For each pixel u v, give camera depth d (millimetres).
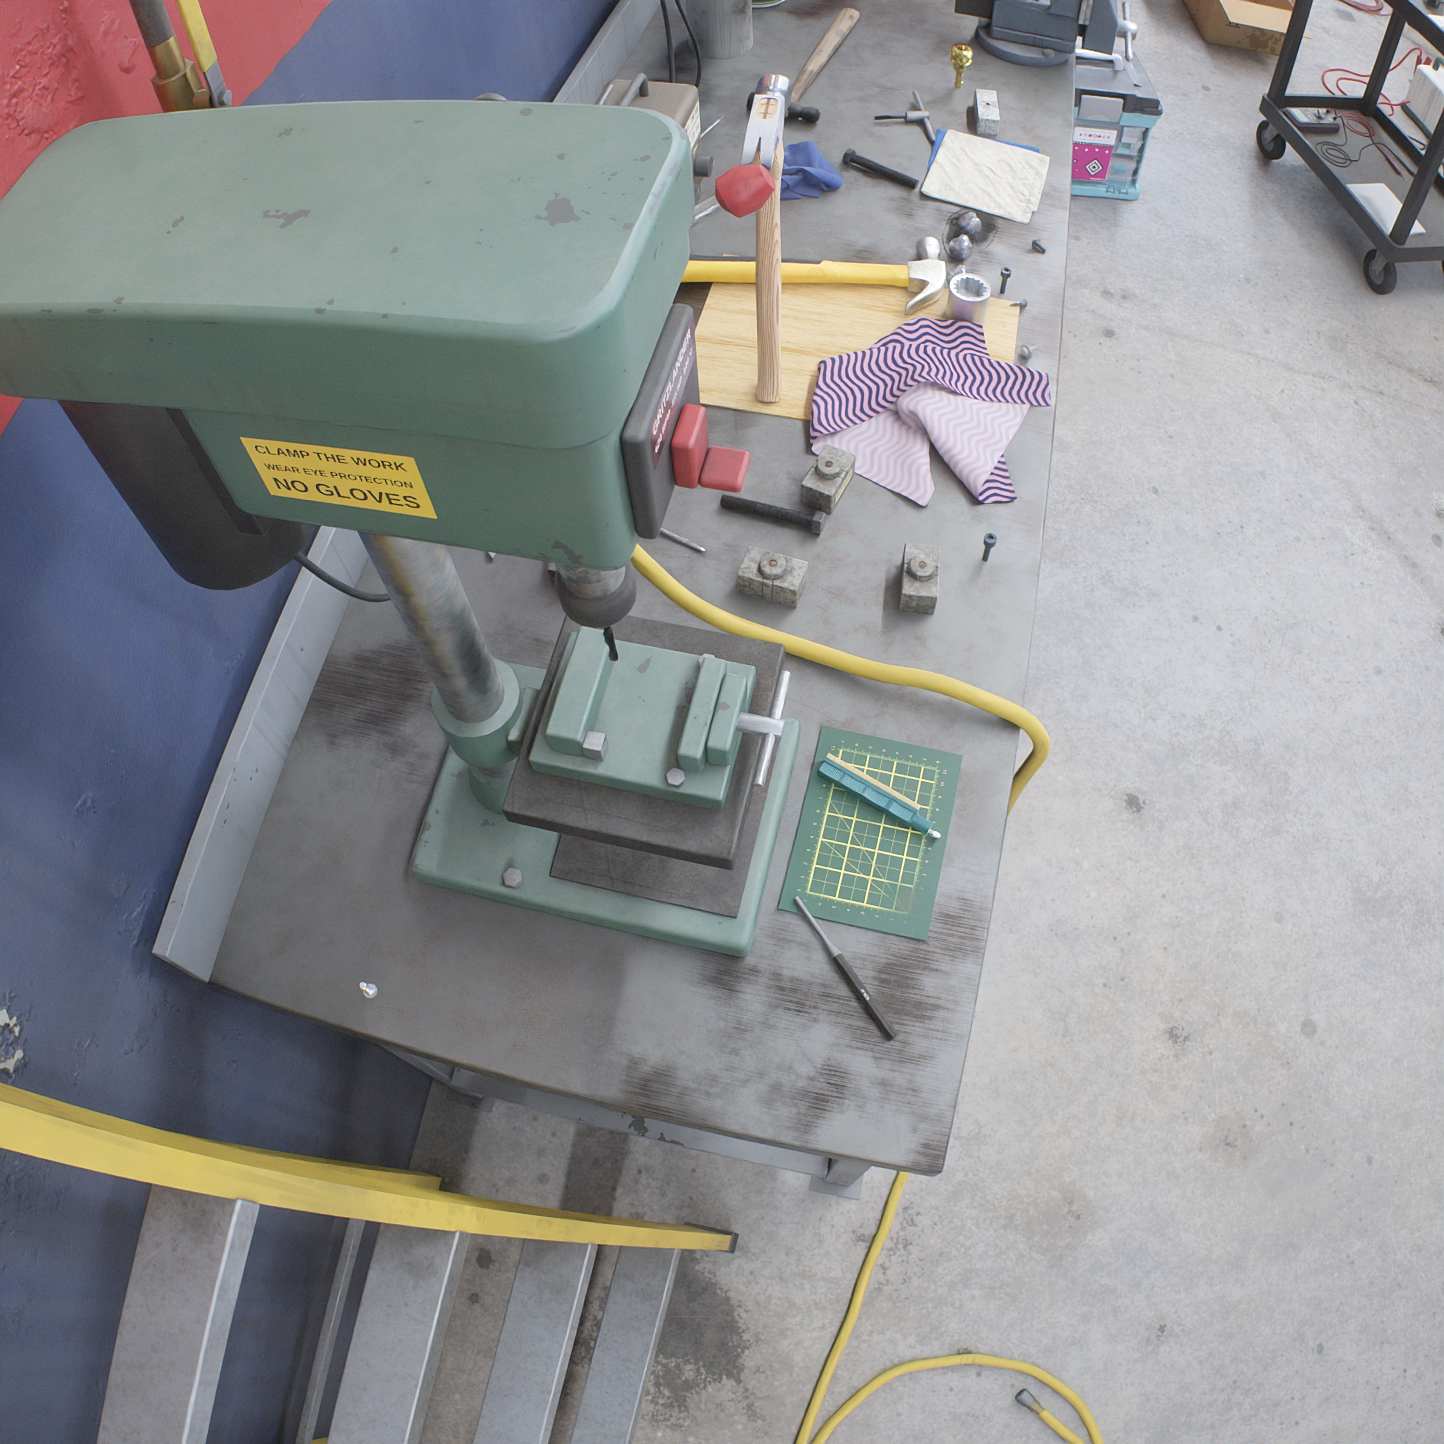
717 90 1558
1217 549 2258
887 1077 973
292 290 433
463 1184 1776
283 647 1065
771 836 1034
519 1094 1629
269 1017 1232
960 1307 1673
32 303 446
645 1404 1617
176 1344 608
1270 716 2096
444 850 1032
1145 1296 1661
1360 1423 1518
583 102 1487
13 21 519
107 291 444
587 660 863
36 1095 568
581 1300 1165
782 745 1069
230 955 1027
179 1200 657
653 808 868
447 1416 1603
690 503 1227
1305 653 2152
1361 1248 1661
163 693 932
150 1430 581
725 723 839
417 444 522
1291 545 2262
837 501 1217
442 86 1147
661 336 540
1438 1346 1561
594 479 522
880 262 1382
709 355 1314
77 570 778
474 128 475
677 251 490
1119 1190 1742
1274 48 3099
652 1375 1638
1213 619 2188
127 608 855
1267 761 2057
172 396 495
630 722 874
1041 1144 1783
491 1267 1716
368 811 1087
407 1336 878
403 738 1119
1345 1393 1547
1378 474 2345
